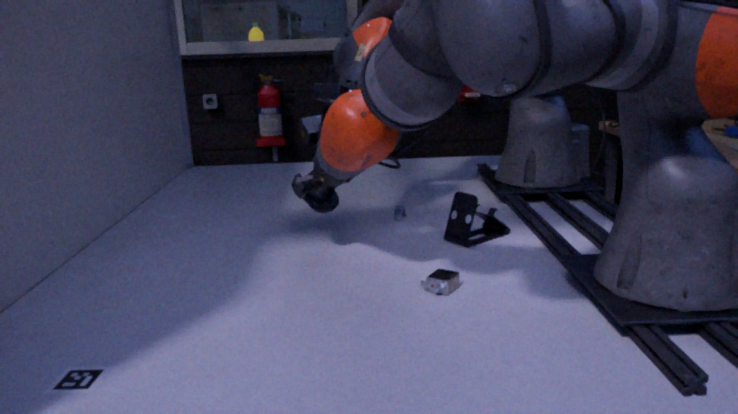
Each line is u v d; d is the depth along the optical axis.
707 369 0.818
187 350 0.914
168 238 1.442
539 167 1.636
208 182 2.003
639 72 0.775
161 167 1.960
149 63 1.884
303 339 0.935
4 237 1.087
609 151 2.822
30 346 0.943
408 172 2.052
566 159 1.649
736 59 0.780
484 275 1.159
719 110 0.849
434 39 0.764
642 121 0.936
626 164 0.971
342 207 1.655
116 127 1.607
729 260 0.920
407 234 1.412
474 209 1.299
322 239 1.397
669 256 0.913
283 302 1.069
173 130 2.102
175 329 0.982
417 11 0.750
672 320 0.880
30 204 1.176
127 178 1.670
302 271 1.209
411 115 0.833
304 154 2.997
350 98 0.968
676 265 0.909
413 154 3.018
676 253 0.908
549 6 0.638
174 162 2.100
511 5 0.619
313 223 1.521
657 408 0.738
